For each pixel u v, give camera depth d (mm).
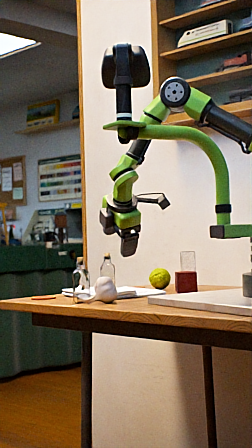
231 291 1520
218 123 1417
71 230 7458
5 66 6890
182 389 2041
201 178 1992
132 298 1603
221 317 1194
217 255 1951
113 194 1498
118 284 2230
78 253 4792
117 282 2233
